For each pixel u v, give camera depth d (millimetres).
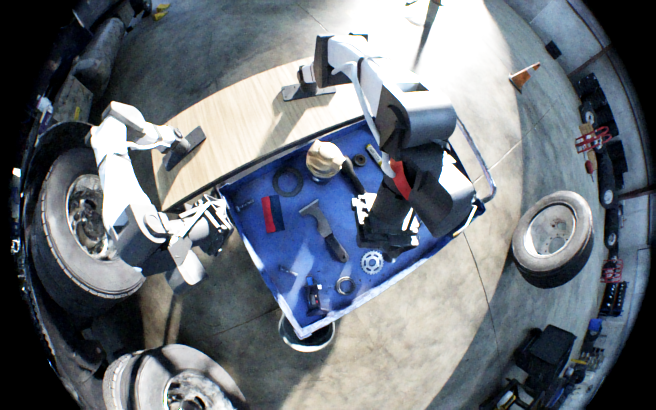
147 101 1341
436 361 1314
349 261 559
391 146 206
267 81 664
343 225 572
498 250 1543
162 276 1167
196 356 851
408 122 171
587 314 1915
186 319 1142
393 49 1745
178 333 1104
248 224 541
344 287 546
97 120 1203
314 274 542
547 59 3487
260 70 1516
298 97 656
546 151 1963
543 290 1589
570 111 2855
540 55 3229
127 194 170
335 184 586
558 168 1990
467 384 1292
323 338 1054
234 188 534
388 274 566
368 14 1834
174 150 526
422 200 204
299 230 556
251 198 552
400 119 177
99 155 154
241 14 1635
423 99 173
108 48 641
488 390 1291
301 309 523
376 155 597
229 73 1480
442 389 1265
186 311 1155
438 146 215
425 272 1422
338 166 442
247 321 1219
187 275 233
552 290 1624
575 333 1704
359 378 1230
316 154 448
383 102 198
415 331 1342
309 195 573
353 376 1229
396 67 207
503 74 2074
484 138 1713
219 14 1613
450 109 176
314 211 559
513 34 2873
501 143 1753
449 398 1247
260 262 522
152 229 185
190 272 243
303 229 557
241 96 643
